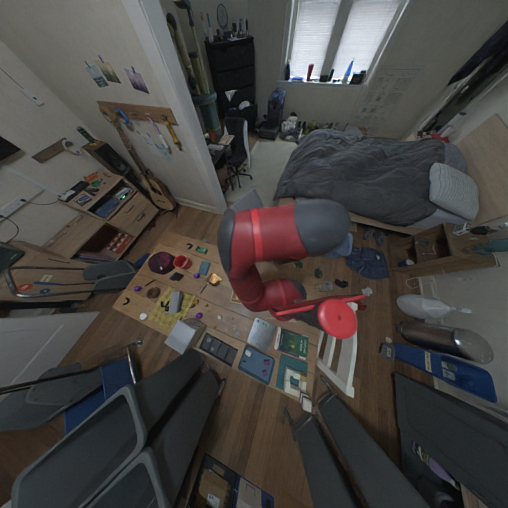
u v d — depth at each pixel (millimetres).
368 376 1204
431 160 1369
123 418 817
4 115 1031
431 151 1402
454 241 1131
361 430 756
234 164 1941
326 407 988
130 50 762
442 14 1648
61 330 1282
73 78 1012
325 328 242
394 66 2038
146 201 1818
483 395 893
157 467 508
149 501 610
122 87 952
